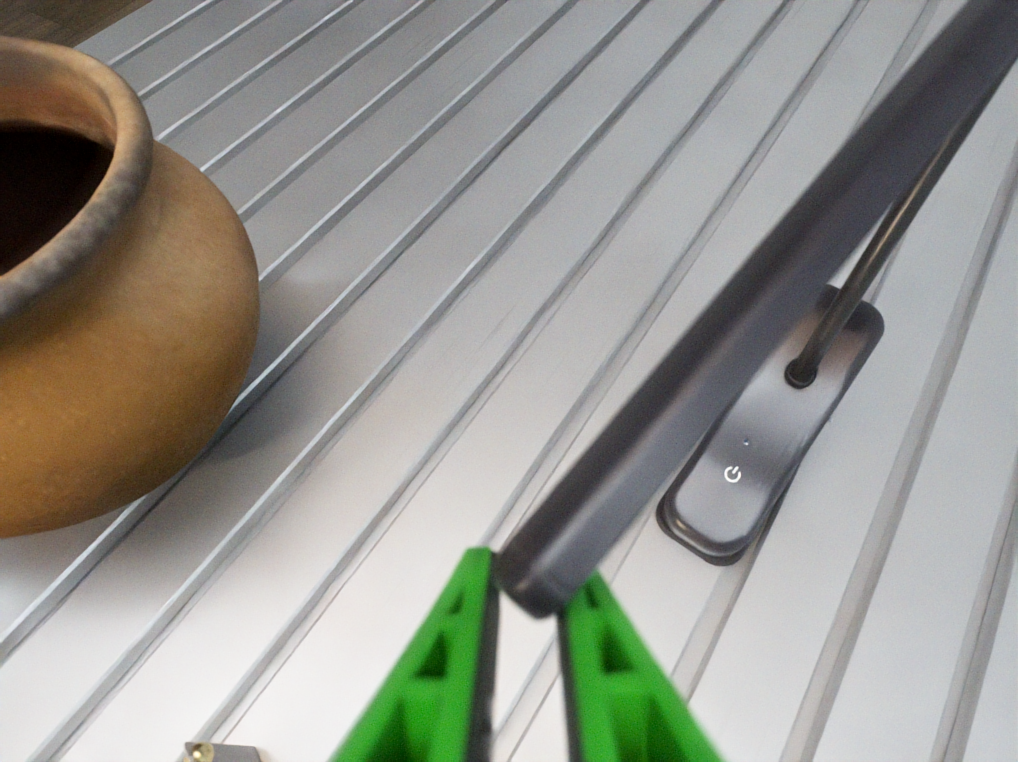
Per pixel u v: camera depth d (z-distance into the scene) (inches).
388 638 11.39
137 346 8.89
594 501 3.16
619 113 19.44
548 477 12.97
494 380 14.66
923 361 14.30
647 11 21.38
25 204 12.71
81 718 11.06
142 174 8.53
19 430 8.28
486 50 20.29
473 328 14.81
